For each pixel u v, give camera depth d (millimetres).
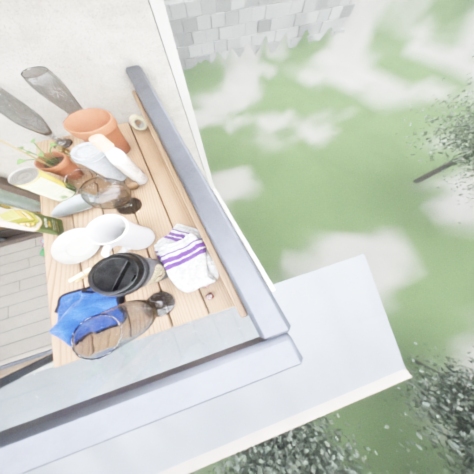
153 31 448
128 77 524
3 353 931
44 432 193
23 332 969
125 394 209
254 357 216
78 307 344
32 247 1174
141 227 390
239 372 211
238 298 284
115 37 437
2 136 573
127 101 587
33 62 436
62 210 467
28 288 1065
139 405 201
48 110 543
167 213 475
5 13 358
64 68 463
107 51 457
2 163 660
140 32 442
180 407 199
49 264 413
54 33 402
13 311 1014
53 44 417
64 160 446
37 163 448
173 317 362
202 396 202
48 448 188
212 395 203
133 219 456
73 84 501
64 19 388
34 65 441
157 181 505
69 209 470
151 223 450
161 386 208
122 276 261
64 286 392
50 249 428
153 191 491
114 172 462
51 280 398
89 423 195
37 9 365
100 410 200
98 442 189
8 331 973
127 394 209
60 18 385
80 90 519
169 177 509
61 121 584
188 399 202
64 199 478
